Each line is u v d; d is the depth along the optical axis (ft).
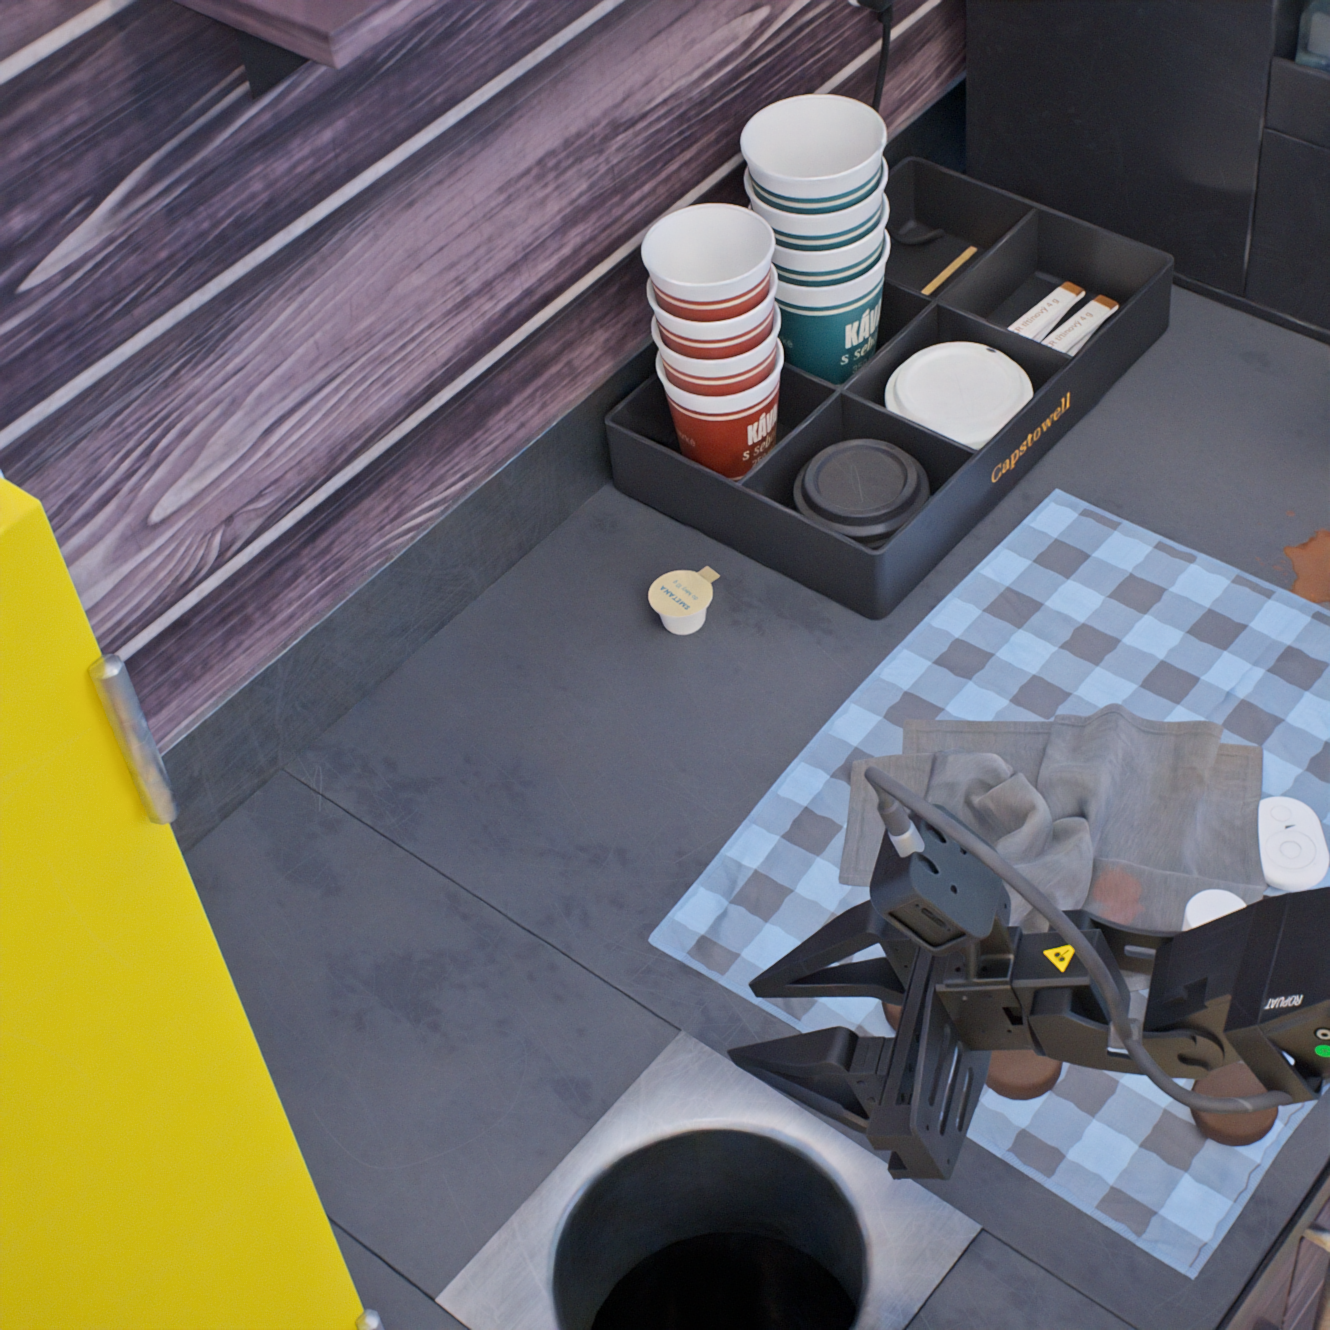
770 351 4.565
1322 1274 4.633
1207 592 4.504
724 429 4.635
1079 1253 3.557
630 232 4.596
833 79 4.955
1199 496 4.699
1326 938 2.830
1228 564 4.557
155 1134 1.881
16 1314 1.833
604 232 4.526
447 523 4.485
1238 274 5.028
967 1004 3.130
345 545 4.292
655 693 4.450
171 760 4.123
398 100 3.898
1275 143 4.741
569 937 4.062
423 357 4.242
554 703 4.455
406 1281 3.624
